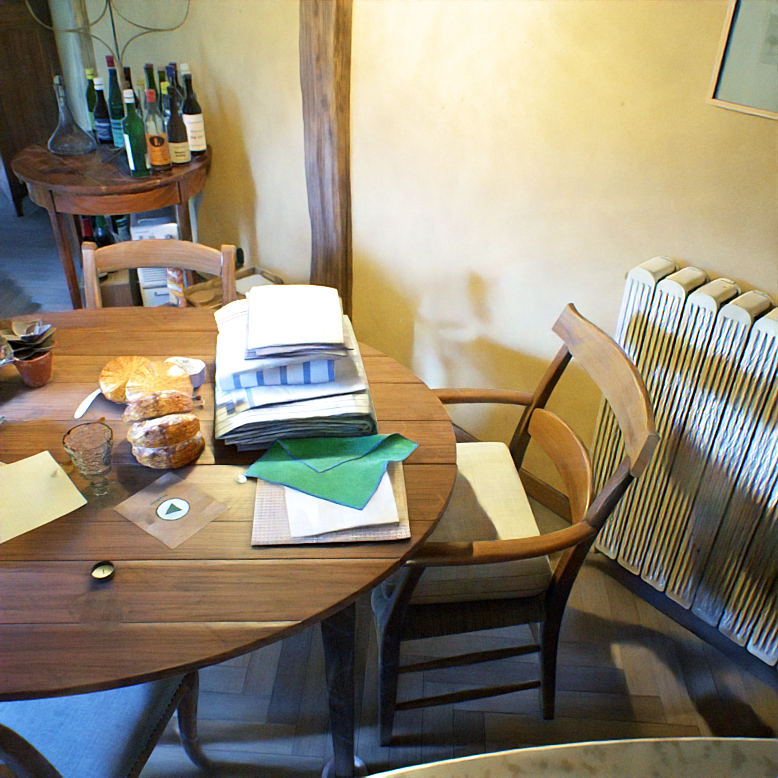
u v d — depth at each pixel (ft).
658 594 7.521
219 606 4.149
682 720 6.403
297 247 10.484
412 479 5.051
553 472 8.265
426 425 5.546
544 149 6.837
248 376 5.362
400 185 8.449
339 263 9.554
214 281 10.921
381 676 5.584
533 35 6.501
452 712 6.412
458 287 8.339
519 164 7.108
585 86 6.306
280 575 4.340
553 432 6.095
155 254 6.924
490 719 6.367
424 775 2.692
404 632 5.419
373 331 9.847
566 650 6.952
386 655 5.442
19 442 5.268
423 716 6.375
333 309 5.836
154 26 11.237
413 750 6.126
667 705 6.516
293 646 6.914
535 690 6.604
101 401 5.691
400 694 6.539
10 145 14.352
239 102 10.268
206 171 11.635
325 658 4.980
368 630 7.079
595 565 7.816
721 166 5.699
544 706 6.252
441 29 7.225
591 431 7.635
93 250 6.828
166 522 4.660
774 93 5.212
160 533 4.581
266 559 4.449
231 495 4.879
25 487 4.890
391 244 8.937
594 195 6.618
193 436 5.074
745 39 5.226
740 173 5.612
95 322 6.664
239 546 4.516
